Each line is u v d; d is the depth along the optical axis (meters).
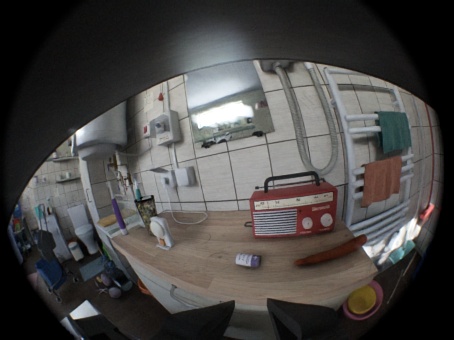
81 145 0.398
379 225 0.209
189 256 0.271
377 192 0.217
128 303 0.474
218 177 0.547
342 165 0.351
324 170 0.333
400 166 0.144
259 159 0.475
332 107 0.331
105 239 0.746
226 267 0.219
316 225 0.233
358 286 0.059
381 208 0.258
